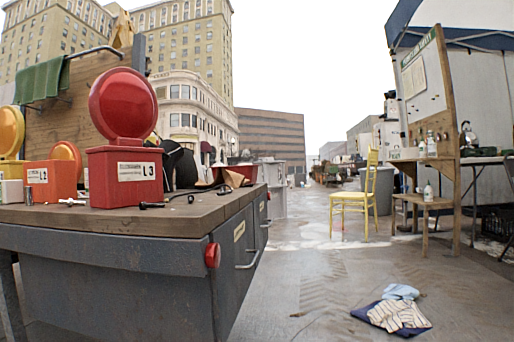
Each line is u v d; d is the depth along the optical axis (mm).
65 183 632
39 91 922
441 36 1648
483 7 2112
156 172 596
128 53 968
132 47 953
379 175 3374
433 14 2339
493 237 1816
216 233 467
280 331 1047
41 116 1058
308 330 1036
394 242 2170
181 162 1088
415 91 2142
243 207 744
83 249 431
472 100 2420
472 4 2114
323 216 3735
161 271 401
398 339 874
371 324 1006
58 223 446
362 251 2039
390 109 5124
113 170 496
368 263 1759
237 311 585
